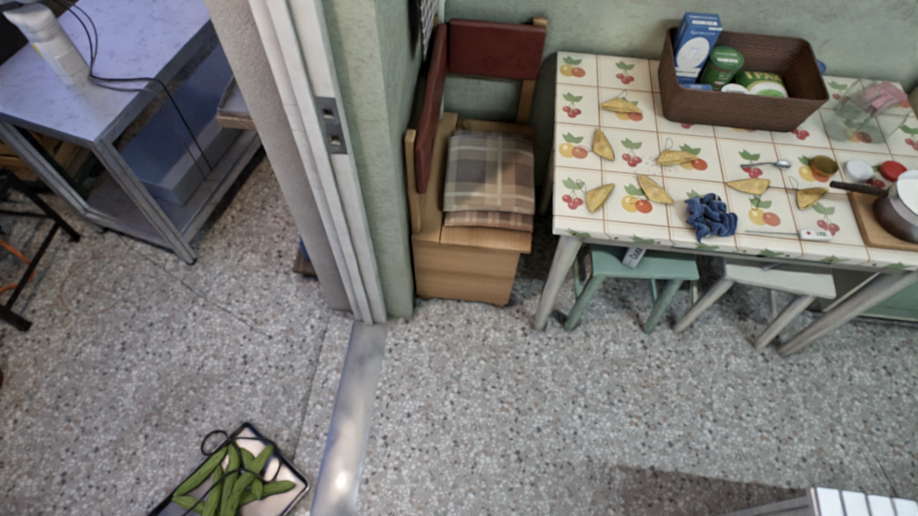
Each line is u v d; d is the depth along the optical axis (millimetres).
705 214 1326
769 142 1478
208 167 2108
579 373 1898
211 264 2081
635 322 2007
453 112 1934
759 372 1920
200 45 1757
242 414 1790
